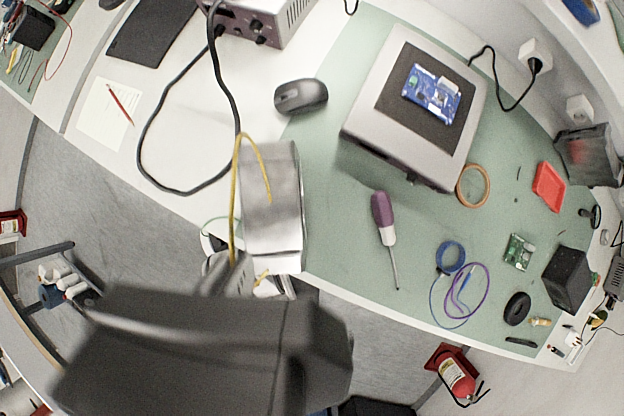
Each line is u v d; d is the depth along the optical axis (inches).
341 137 16.34
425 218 17.40
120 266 55.03
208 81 16.65
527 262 17.31
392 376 57.19
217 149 17.16
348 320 55.42
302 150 17.05
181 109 16.87
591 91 10.14
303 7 13.88
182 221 53.60
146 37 15.47
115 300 2.98
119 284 3.37
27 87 16.13
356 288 17.94
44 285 39.89
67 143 51.80
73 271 48.17
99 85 16.52
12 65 15.14
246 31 14.48
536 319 17.86
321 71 16.47
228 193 17.45
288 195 10.73
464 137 14.41
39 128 51.14
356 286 17.92
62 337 59.08
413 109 14.20
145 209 53.44
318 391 2.97
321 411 48.85
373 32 16.05
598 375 14.62
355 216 17.44
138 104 16.80
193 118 16.94
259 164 10.61
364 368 56.86
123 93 16.66
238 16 12.61
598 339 18.74
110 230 54.11
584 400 14.40
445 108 13.77
